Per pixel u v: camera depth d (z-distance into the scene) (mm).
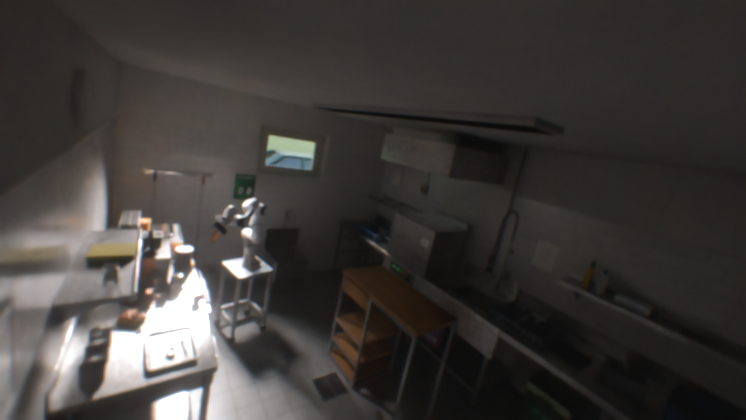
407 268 3675
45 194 1105
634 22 441
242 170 3975
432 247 3406
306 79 1641
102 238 1904
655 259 2445
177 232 2947
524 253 3280
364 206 5262
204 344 1852
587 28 482
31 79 923
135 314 1919
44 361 1254
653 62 562
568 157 2983
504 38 581
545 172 3149
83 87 1405
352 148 4821
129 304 2064
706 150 1381
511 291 3255
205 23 914
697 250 2270
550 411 2472
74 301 1327
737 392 2094
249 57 1326
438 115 1802
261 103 3888
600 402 2090
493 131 2401
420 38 672
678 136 1185
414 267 3587
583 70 668
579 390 2188
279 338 3317
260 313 3380
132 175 3343
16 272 903
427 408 2803
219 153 3768
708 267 2225
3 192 773
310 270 4985
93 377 1448
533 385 2573
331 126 4519
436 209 4313
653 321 2276
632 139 1457
